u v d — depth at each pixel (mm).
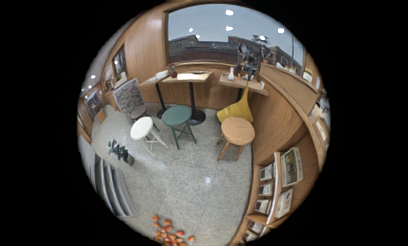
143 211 269
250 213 277
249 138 532
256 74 821
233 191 581
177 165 810
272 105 545
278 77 377
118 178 391
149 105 1731
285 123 350
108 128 1159
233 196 538
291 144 307
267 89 626
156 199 469
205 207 470
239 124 632
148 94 1637
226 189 609
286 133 325
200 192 600
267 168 510
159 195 517
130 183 502
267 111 641
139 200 375
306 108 135
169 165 801
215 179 701
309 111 112
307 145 157
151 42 647
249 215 255
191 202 511
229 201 501
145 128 608
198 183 673
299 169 137
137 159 787
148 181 611
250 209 317
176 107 808
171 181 667
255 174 595
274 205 124
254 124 954
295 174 142
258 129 810
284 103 362
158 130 1131
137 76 1262
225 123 641
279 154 382
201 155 907
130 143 951
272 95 536
